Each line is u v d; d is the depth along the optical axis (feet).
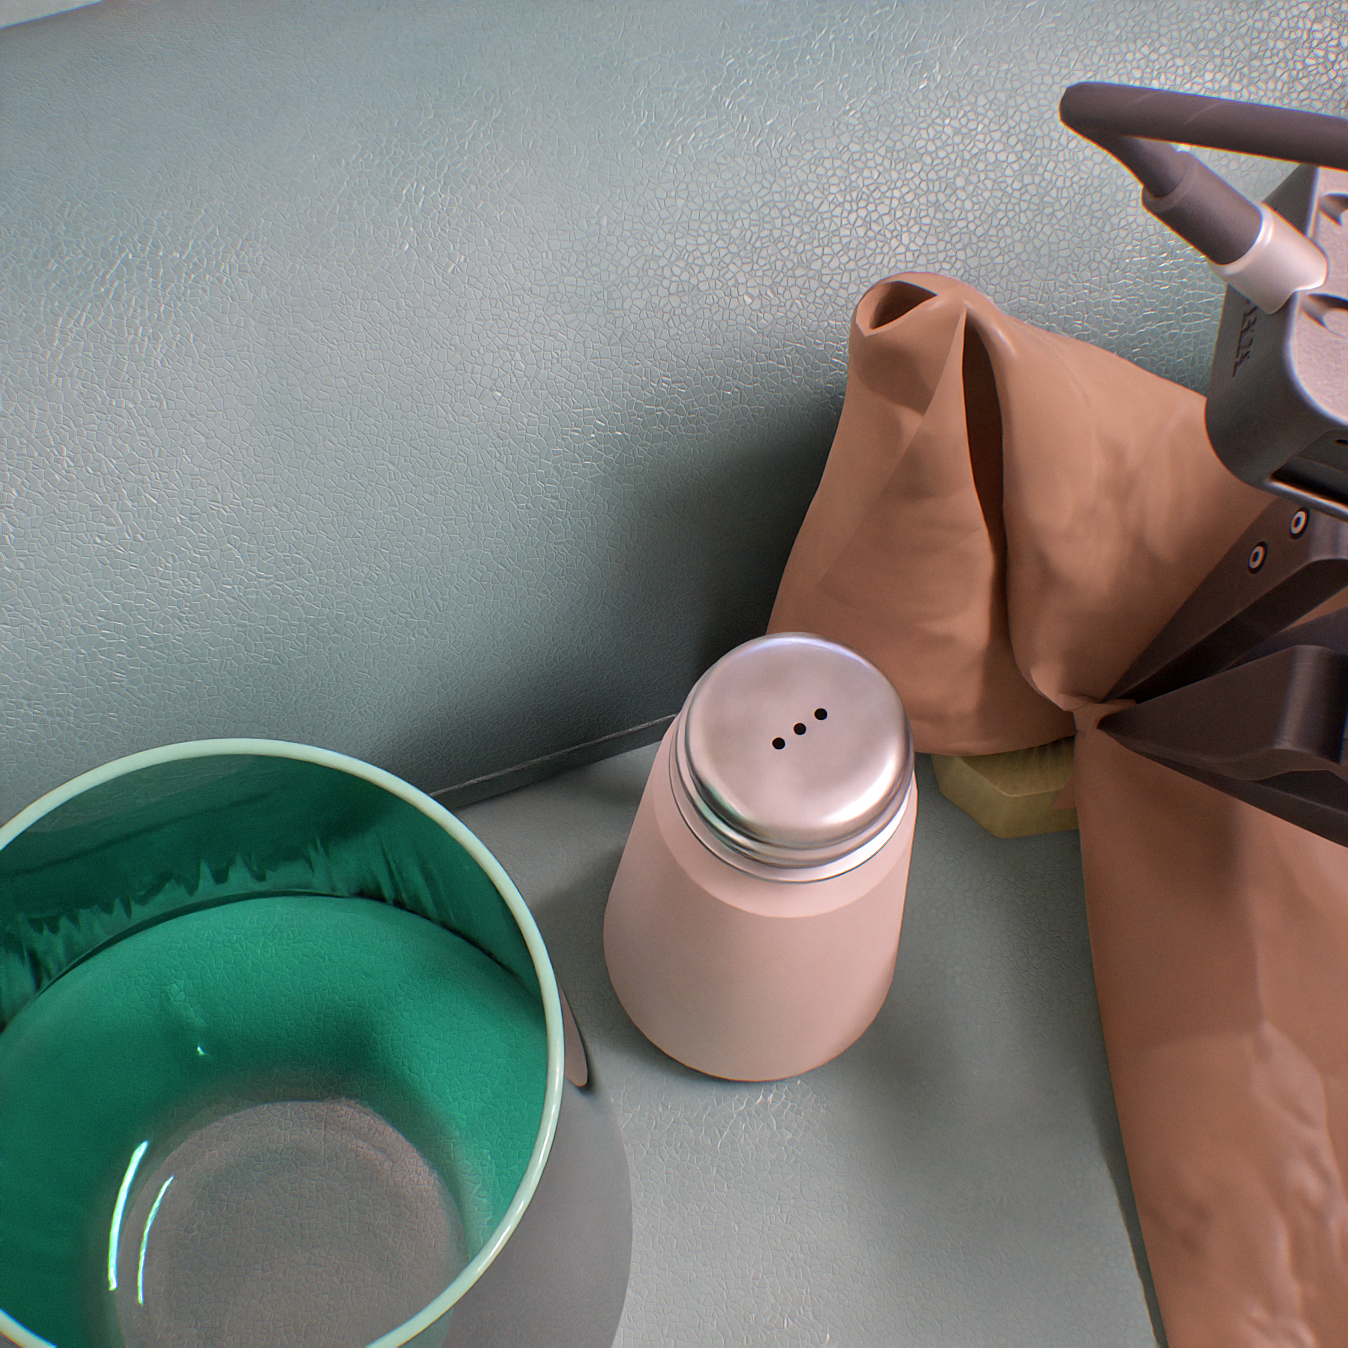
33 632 1.652
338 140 1.710
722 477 1.743
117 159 1.702
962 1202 1.793
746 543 1.769
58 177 1.694
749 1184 1.791
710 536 1.756
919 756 1.913
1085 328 1.779
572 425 1.708
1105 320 1.781
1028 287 1.763
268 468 1.670
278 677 1.708
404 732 1.767
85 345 1.654
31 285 1.662
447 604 1.721
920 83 1.754
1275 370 1.270
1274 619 1.673
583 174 1.715
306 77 1.735
